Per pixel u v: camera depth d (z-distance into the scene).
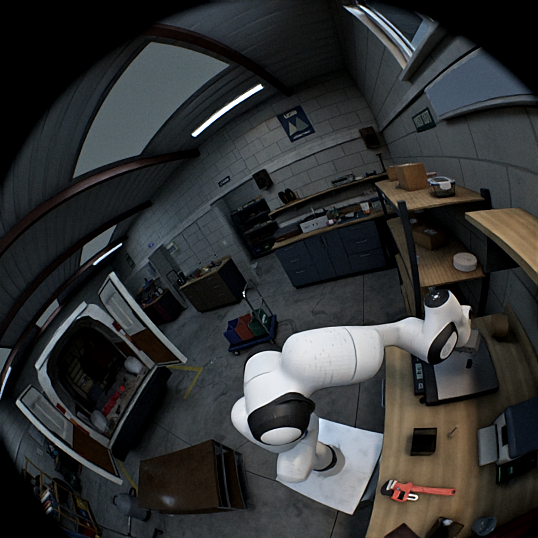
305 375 0.303
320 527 0.837
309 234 2.816
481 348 0.554
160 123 1.239
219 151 2.683
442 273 0.920
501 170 0.331
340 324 2.456
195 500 0.899
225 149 2.646
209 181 3.124
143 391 2.175
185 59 0.438
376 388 1.609
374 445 0.701
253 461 1.490
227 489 1.051
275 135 2.379
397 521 0.307
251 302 4.066
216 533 0.896
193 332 4.282
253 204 5.290
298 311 3.075
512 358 0.466
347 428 0.823
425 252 1.135
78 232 1.899
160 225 4.051
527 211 0.287
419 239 1.194
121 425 1.735
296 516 0.963
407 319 0.490
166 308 5.471
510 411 0.285
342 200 2.915
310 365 0.300
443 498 0.294
